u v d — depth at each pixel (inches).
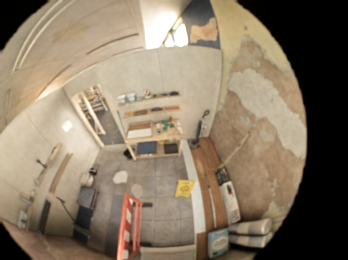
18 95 36.10
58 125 62.71
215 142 81.58
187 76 56.55
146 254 31.27
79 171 81.30
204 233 33.37
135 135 79.63
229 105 51.25
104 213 61.04
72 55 58.96
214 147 84.52
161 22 53.96
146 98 67.74
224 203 42.99
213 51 37.17
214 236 25.21
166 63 52.08
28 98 72.00
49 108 52.27
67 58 58.36
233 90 41.90
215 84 55.60
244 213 24.11
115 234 46.06
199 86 60.23
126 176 86.66
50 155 51.89
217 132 76.17
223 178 52.97
